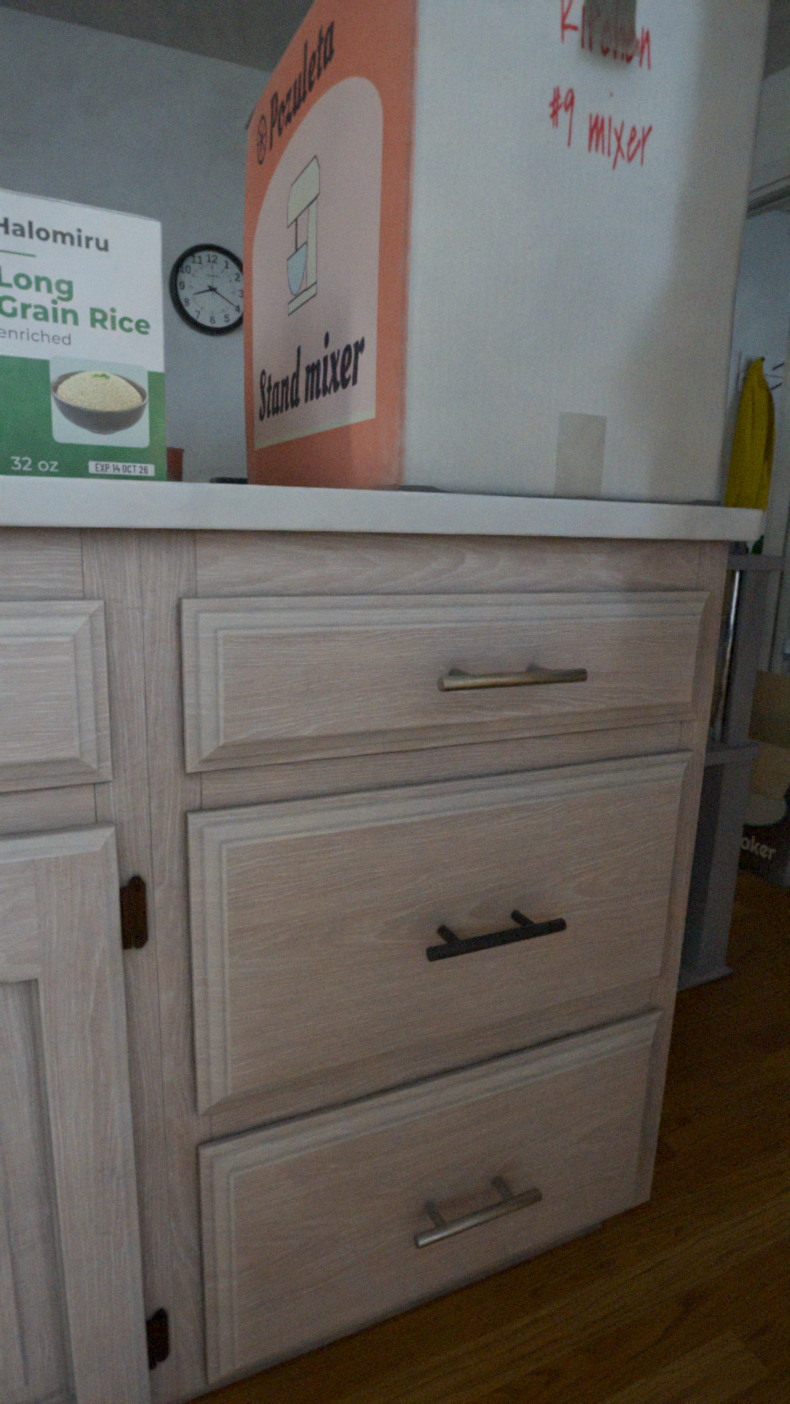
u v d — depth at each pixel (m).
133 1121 0.646
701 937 1.618
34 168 2.605
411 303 0.596
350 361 0.697
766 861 2.110
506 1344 0.892
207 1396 0.827
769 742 2.377
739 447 4.064
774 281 4.022
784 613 2.878
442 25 0.564
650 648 0.747
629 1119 0.878
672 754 0.806
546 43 0.594
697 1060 1.390
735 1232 1.044
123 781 0.586
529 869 0.740
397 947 0.695
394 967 0.698
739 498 4.107
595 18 0.604
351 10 0.648
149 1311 0.691
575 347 0.657
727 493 4.129
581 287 0.647
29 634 0.523
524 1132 0.811
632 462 0.702
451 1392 0.839
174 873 0.617
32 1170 0.605
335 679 0.618
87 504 0.514
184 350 2.921
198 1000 0.638
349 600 0.622
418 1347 0.886
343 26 0.665
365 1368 0.862
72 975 0.578
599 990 0.814
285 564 0.604
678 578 0.772
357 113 0.651
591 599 0.721
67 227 0.531
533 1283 0.967
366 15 0.623
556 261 0.634
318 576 0.617
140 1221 0.668
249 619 0.586
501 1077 0.791
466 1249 0.812
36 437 0.547
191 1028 0.651
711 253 0.692
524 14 0.583
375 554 0.633
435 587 0.662
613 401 0.682
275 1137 0.697
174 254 2.839
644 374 0.689
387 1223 0.758
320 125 0.727
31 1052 0.587
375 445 0.660
